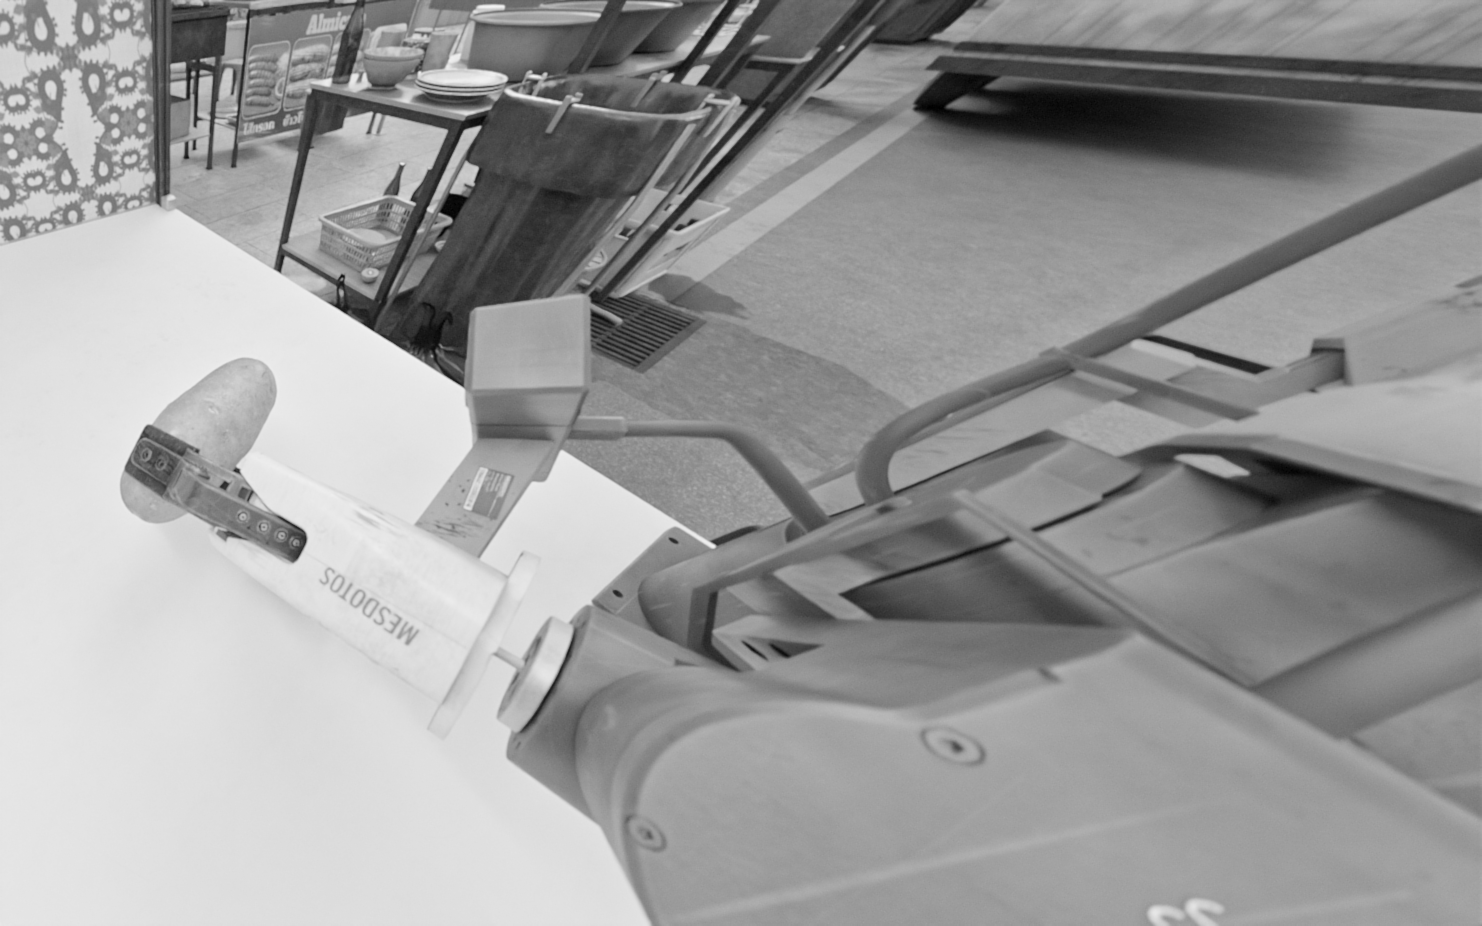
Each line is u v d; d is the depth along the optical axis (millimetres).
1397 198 94
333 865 184
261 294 495
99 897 181
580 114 795
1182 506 74
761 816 61
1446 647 54
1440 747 59
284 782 203
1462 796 58
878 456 146
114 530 298
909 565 91
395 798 198
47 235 630
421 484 312
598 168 809
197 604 261
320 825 193
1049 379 134
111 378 407
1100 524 77
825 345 1422
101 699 230
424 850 186
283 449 339
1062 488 81
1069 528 79
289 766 207
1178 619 71
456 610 121
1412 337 100
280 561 153
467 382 124
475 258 1082
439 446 334
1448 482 59
